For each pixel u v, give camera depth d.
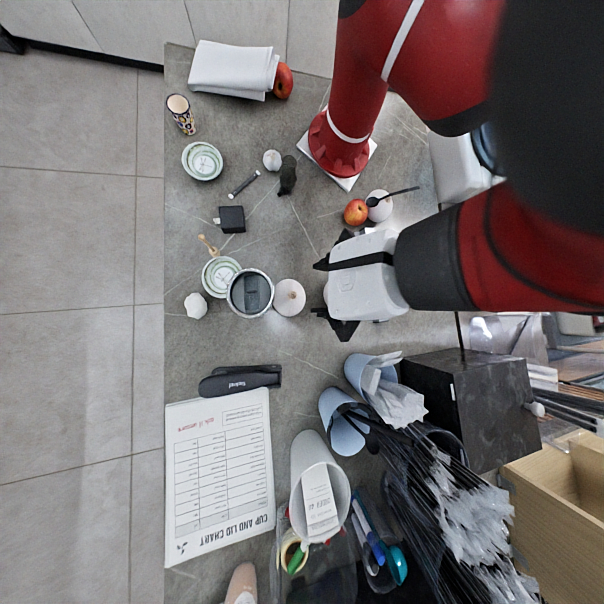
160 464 1.123
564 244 0.063
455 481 0.312
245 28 1.173
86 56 1.274
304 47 1.283
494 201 0.114
